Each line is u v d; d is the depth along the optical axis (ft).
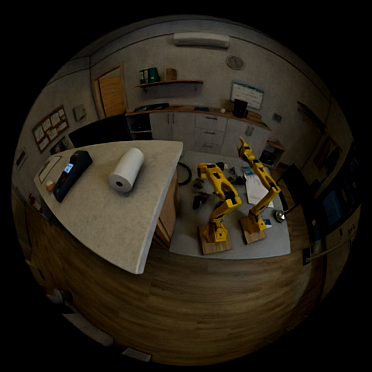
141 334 1.052
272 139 4.961
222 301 2.270
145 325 1.461
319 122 2.339
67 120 3.139
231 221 1.731
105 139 1.204
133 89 4.581
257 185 2.220
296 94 2.238
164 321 1.725
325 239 2.338
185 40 1.529
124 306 1.884
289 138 5.021
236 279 2.769
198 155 2.844
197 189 2.138
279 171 6.513
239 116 4.350
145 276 2.845
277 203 1.940
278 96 3.183
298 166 6.351
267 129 4.183
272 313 1.244
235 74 3.196
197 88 4.473
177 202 1.674
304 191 2.218
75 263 2.384
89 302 1.375
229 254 1.392
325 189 3.348
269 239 1.472
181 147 0.969
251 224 1.576
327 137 2.151
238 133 4.973
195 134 5.599
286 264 2.686
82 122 4.676
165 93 4.920
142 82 3.879
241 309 1.900
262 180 1.209
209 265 3.188
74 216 0.473
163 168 0.746
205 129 5.249
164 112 4.769
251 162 1.376
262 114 4.661
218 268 3.101
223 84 3.945
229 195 1.006
